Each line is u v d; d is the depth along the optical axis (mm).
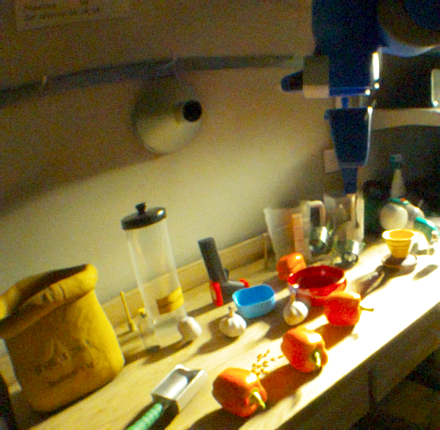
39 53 534
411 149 1848
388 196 1366
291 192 1347
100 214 820
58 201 713
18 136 573
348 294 865
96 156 759
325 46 431
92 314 641
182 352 811
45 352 570
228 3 870
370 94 1494
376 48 452
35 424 579
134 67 743
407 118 1381
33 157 623
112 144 783
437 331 1051
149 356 797
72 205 747
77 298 601
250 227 1249
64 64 596
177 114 795
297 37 1117
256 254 1267
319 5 403
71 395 631
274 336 864
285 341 736
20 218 641
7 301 581
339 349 817
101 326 664
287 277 1067
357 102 1451
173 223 1013
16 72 509
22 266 675
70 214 750
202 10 819
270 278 1136
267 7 977
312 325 902
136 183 878
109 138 771
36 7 474
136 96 786
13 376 680
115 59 695
